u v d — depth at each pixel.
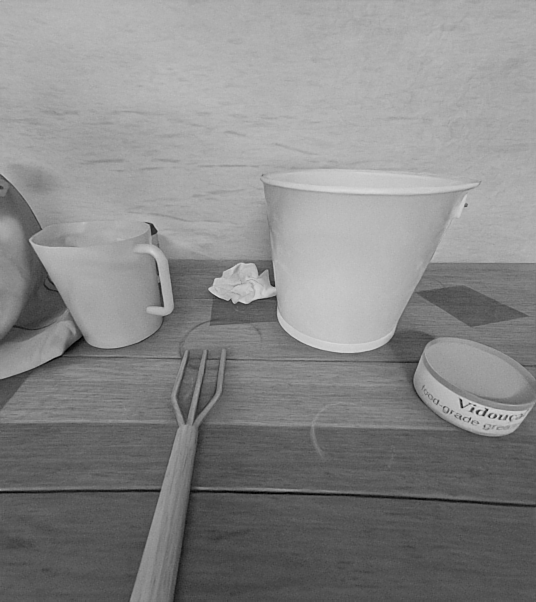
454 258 0.582
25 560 0.167
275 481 0.202
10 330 0.334
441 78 0.434
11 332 0.333
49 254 0.263
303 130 0.471
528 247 0.567
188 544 0.171
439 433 0.236
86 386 0.281
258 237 0.568
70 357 0.320
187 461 0.195
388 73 0.431
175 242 0.578
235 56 0.425
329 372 0.300
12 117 0.474
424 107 0.452
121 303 0.304
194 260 0.595
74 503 0.191
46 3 0.404
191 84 0.443
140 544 0.171
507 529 0.180
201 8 0.401
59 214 0.554
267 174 0.344
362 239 0.242
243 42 0.417
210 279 0.509
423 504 0.190
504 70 0.429
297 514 0.184
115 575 0.160
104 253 0.271
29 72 0.444
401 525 0.180
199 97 0.451
